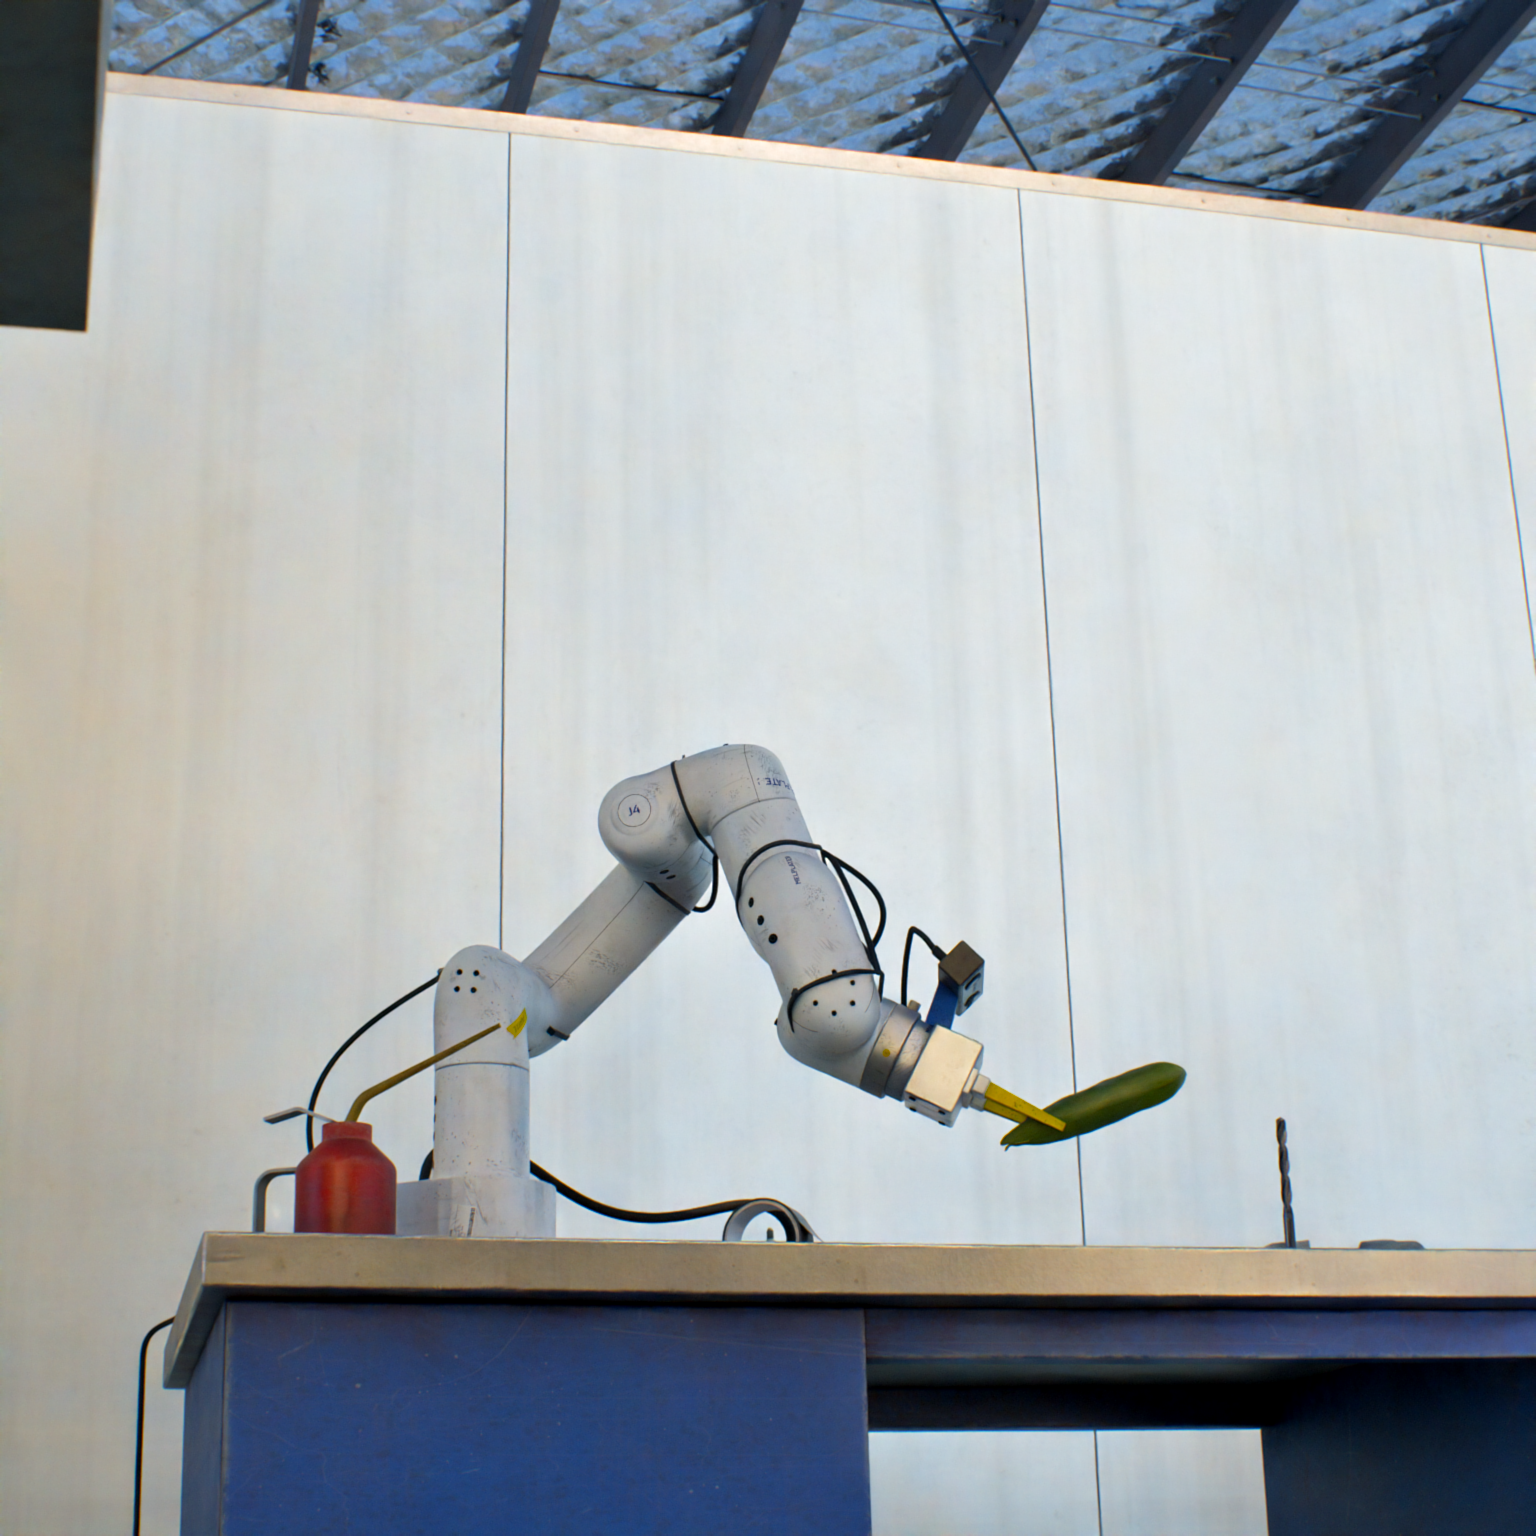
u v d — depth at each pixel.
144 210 4.610
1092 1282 2.083
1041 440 4.895
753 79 14.730
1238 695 4.824
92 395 4.477
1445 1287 2.154
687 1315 2.039
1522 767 4.922
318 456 4.541
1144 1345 2.136
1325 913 4.725
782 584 4.675
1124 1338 2.134
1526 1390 2.284
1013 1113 2.241
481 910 4.355
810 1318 2.061
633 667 4.557
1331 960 4.699
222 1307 1.995
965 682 4.699
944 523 4.791
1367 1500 2.550
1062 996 4.553
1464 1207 4.609
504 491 4.608
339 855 4.327
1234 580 4.899
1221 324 5.075
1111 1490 4.298
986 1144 4.436
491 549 4.563
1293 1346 2.166
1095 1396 2.719
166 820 4.276
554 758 4.470
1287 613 4.904
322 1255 1.948
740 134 15.220
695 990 4.400
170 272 4.584
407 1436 1.960
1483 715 4.937
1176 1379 2.678
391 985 4.279
